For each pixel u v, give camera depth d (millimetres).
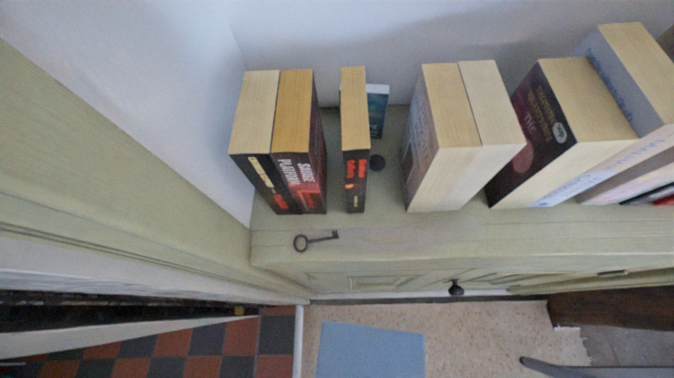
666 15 356
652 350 1068
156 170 205
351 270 493
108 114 172
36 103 128
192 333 1158
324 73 430
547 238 378
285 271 490
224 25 341
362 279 778
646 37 265
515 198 360
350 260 377
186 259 278
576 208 394
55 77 142
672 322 706
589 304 939
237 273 394
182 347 1136
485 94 268
